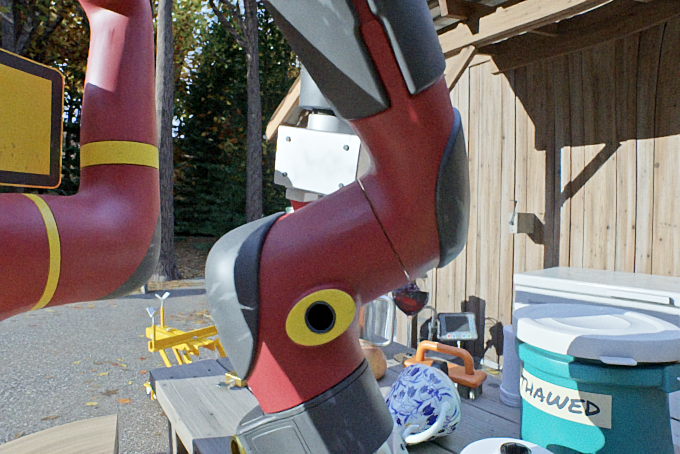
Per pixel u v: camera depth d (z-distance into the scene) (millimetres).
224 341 260
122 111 508
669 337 435
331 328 241
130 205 503
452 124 230
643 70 2150
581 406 453
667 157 2060
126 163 509
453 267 3261
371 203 249
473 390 707
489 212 2994
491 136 2981
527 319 528
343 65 203
